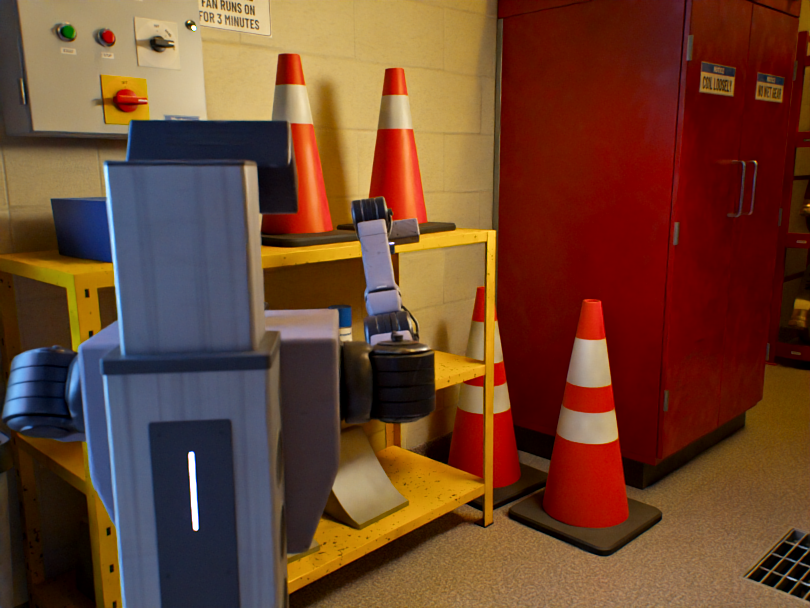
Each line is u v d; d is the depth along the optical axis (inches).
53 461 59.50
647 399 97.18
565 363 105.31
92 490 54.13
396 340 38.55
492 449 88.68
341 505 79.40
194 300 28.54
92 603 65.88
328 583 78.14
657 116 90.79
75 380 35.91
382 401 37.37
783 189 155.02
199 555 29.87
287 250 64.92
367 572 80.10
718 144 96.55
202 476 29.24
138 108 64.15
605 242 98.08
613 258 97.60
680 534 87.99
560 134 100.55
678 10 87.31
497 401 97.48
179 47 66.23
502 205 109.08
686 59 87.36
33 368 36.19
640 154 92.97
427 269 102.08
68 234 60.32
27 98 58.50
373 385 37.62
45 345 67.11
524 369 110.63
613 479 87.40
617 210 96.22
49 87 59.07
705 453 112.40
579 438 86.96
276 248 66.65
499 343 97.94
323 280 88.96
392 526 78.60
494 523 90.65
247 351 28.99
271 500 29.77
